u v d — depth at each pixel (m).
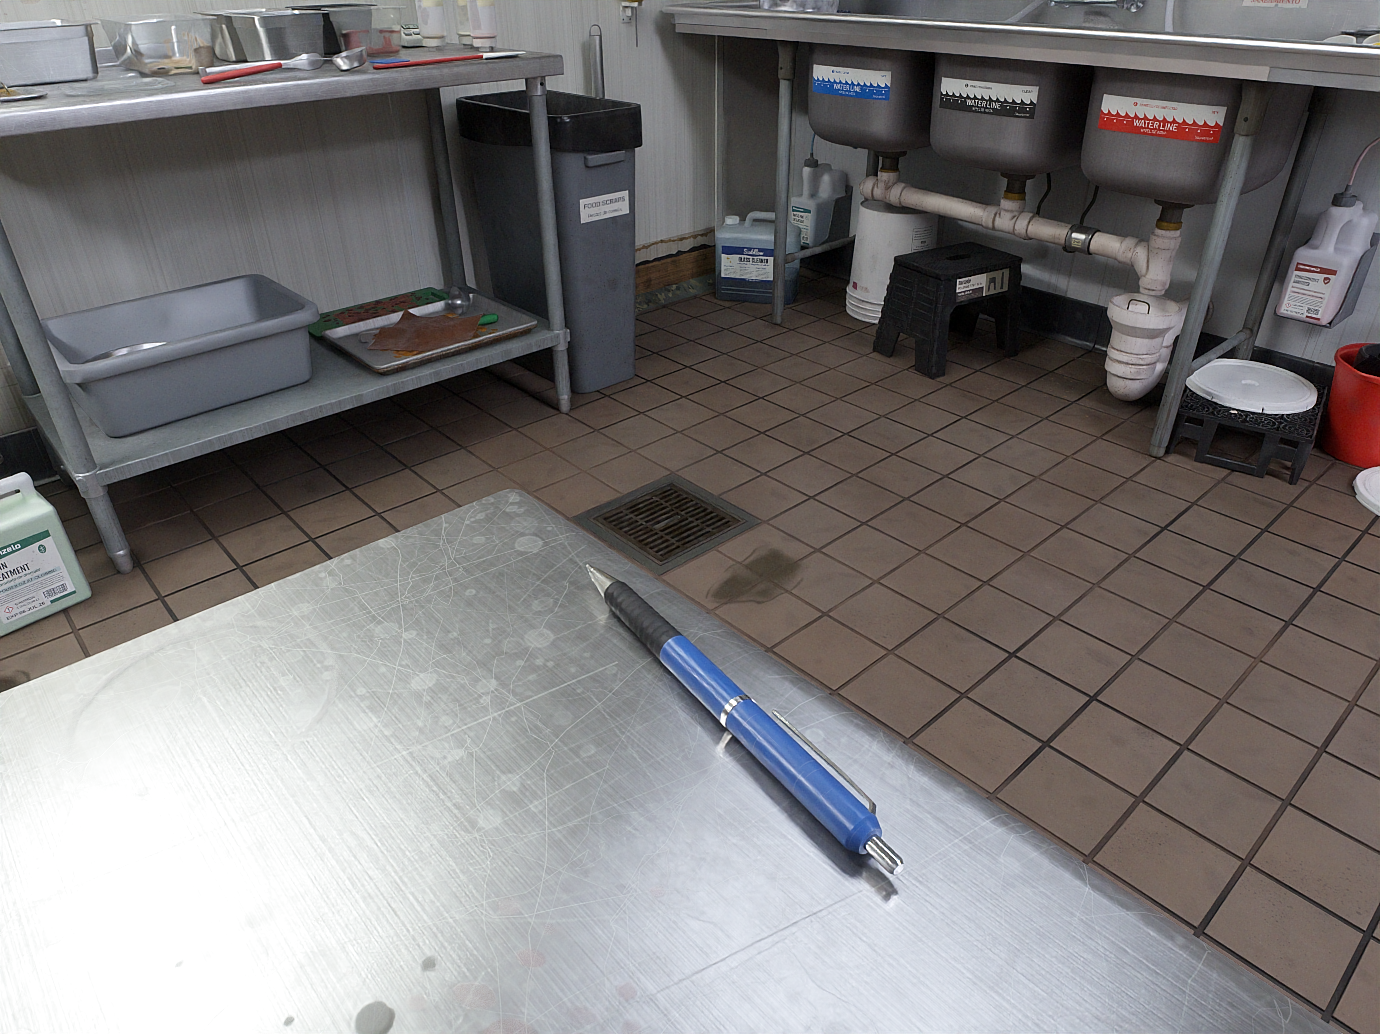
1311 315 2.263
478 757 0.235
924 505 2.114
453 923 0.194
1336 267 2.186
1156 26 2.419
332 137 2.395
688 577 1.882
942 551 1.953
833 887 0.201
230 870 0.206
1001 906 0.197
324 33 2.102
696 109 3.169
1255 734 1.489
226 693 0.255
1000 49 2.145
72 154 2.030
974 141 2.362
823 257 3.616
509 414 2.543
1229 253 2.536
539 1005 0.179
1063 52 2.042
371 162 2.489
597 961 0.187
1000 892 0.200
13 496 1.741
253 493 2.182
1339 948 1.165
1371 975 1.133
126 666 0.265
